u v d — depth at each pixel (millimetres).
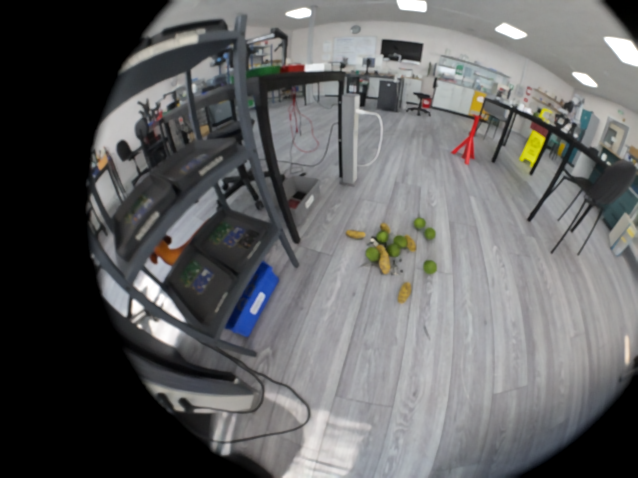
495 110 2682
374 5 2321
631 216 827
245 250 458
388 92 3226
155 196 175
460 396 366
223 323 283
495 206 1247
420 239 933
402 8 2354
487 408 304
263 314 527
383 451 193
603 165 664
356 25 3512
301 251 788
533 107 3854
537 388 305
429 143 2097
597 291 621
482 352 498
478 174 1627
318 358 455
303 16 2540
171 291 256
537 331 529
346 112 917
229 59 457
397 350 515
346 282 706
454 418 295
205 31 93
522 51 2797
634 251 664
